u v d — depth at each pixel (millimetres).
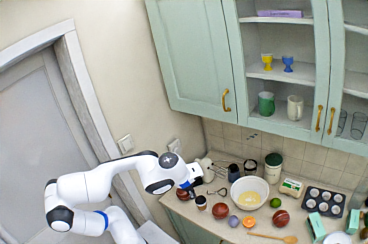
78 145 1136
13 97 770
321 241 724
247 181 1172
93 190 572
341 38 439
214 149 1618
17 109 802
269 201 1083
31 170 908
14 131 802
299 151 1087
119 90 992
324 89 569
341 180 930
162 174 683
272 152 1239
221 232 985
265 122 817
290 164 1177
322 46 503
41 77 886
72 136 1098
